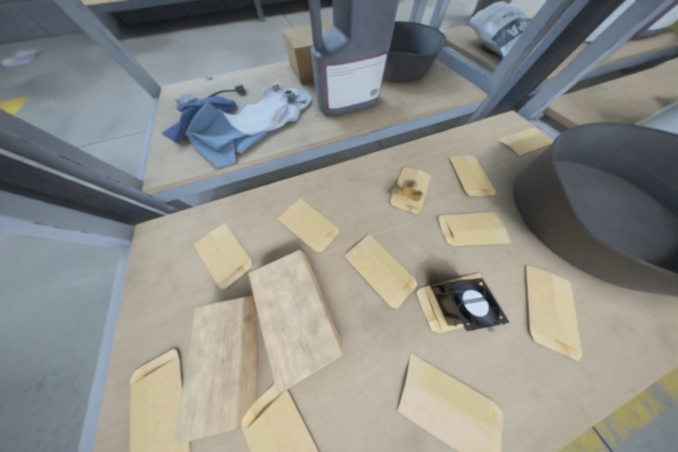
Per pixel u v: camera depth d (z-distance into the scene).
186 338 0.232
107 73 1.006
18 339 0.395
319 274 0.267
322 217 0.311
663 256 0.263
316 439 0.186
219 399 0.171
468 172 0.347
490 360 0.214
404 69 0.487
